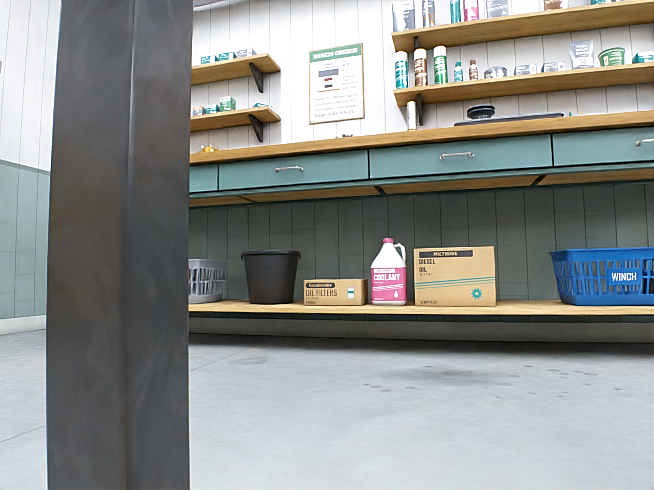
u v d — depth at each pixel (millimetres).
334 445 837
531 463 732
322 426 944
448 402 1100
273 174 1839
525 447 801
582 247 1966
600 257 1564
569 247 1981
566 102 2020
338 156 1764
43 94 2723
